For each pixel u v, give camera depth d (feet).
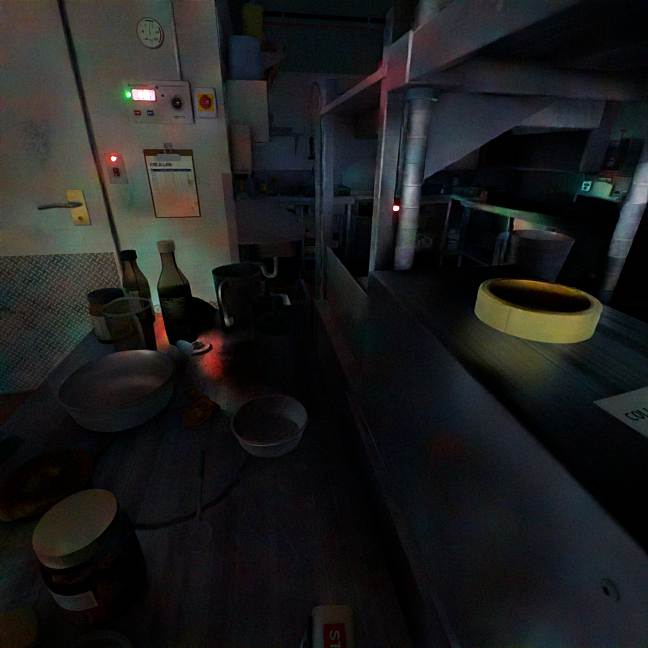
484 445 0.723
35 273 5.879
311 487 1.522
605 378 0.747
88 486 1.518
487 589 0.745
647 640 0.413
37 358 6.506
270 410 1.895
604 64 1.138
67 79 4.880
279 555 1.262
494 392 0.701
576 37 1.081
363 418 1.660
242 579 1.189
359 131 2.648
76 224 5.652
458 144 1.556
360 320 2.163
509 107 1.525
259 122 6.188
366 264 14.847
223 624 1.073
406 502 1.189
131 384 2.139
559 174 10.778
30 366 6.549
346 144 2.846
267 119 6.189
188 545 1.275
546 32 1.044
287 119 13.062
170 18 4.832
